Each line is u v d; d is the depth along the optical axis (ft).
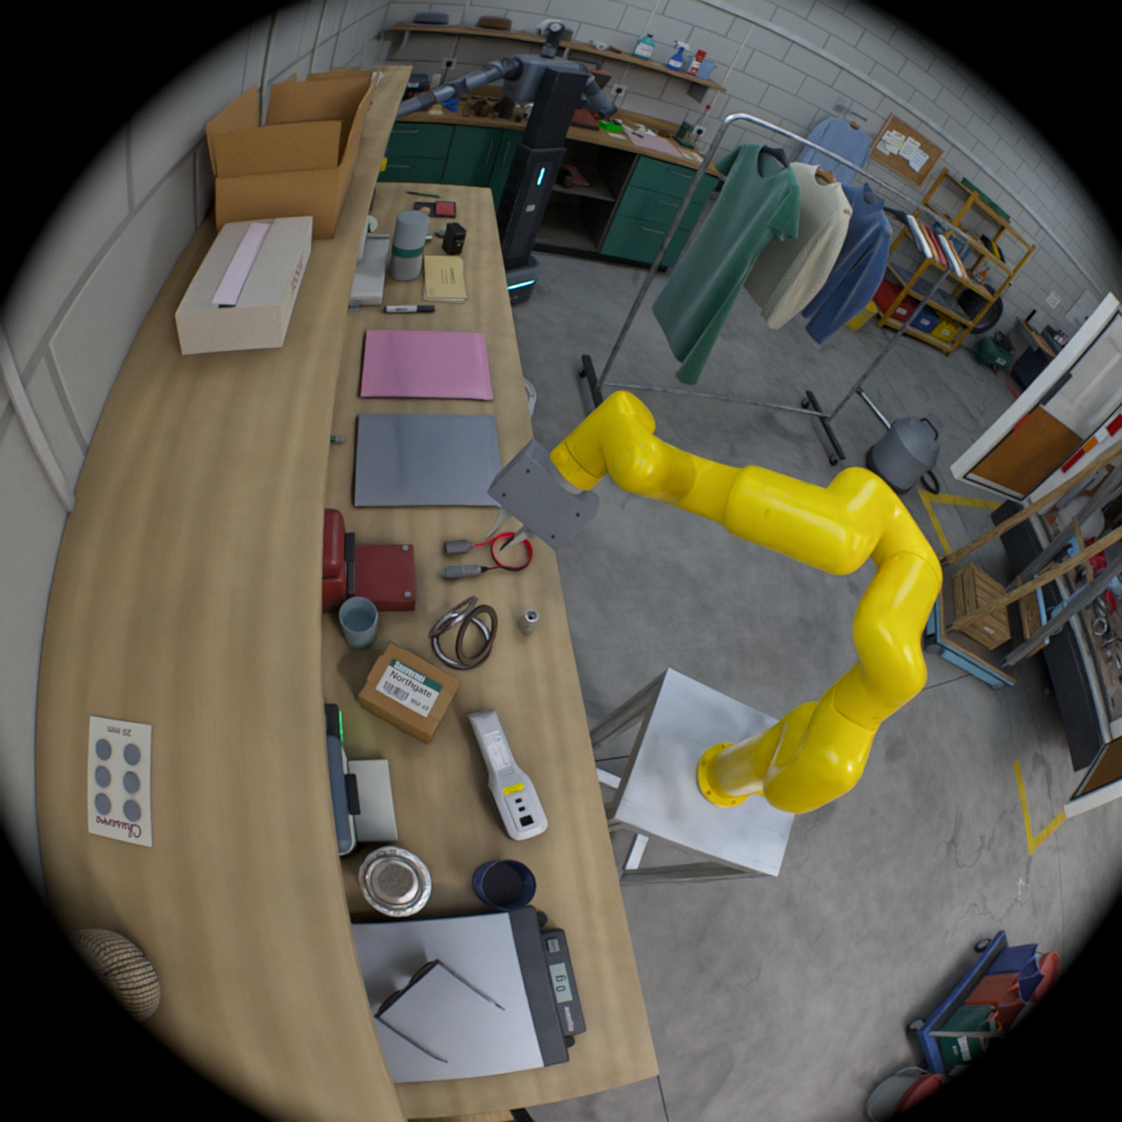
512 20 7.000
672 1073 4.438
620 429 2.364
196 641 1.246
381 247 4.713
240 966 0.894
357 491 3.508
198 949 0.872
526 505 2.726
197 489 1.437
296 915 1.018
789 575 8.354
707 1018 4.907
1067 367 5.550
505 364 4.504
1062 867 7.233
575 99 6.240
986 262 12.702
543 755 3.118
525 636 3.437
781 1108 4.261
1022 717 8.696
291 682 1.290
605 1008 2.452
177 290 1.779
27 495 0.979
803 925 5.759
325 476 1.630
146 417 1.481
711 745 3.461
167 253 1.743
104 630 1.151
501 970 2.317
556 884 2.772
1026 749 8.340
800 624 7.970
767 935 5.605
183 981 0.804
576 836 2.938
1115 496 9.462
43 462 1.034
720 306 6.678
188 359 1.637
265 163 1.670
